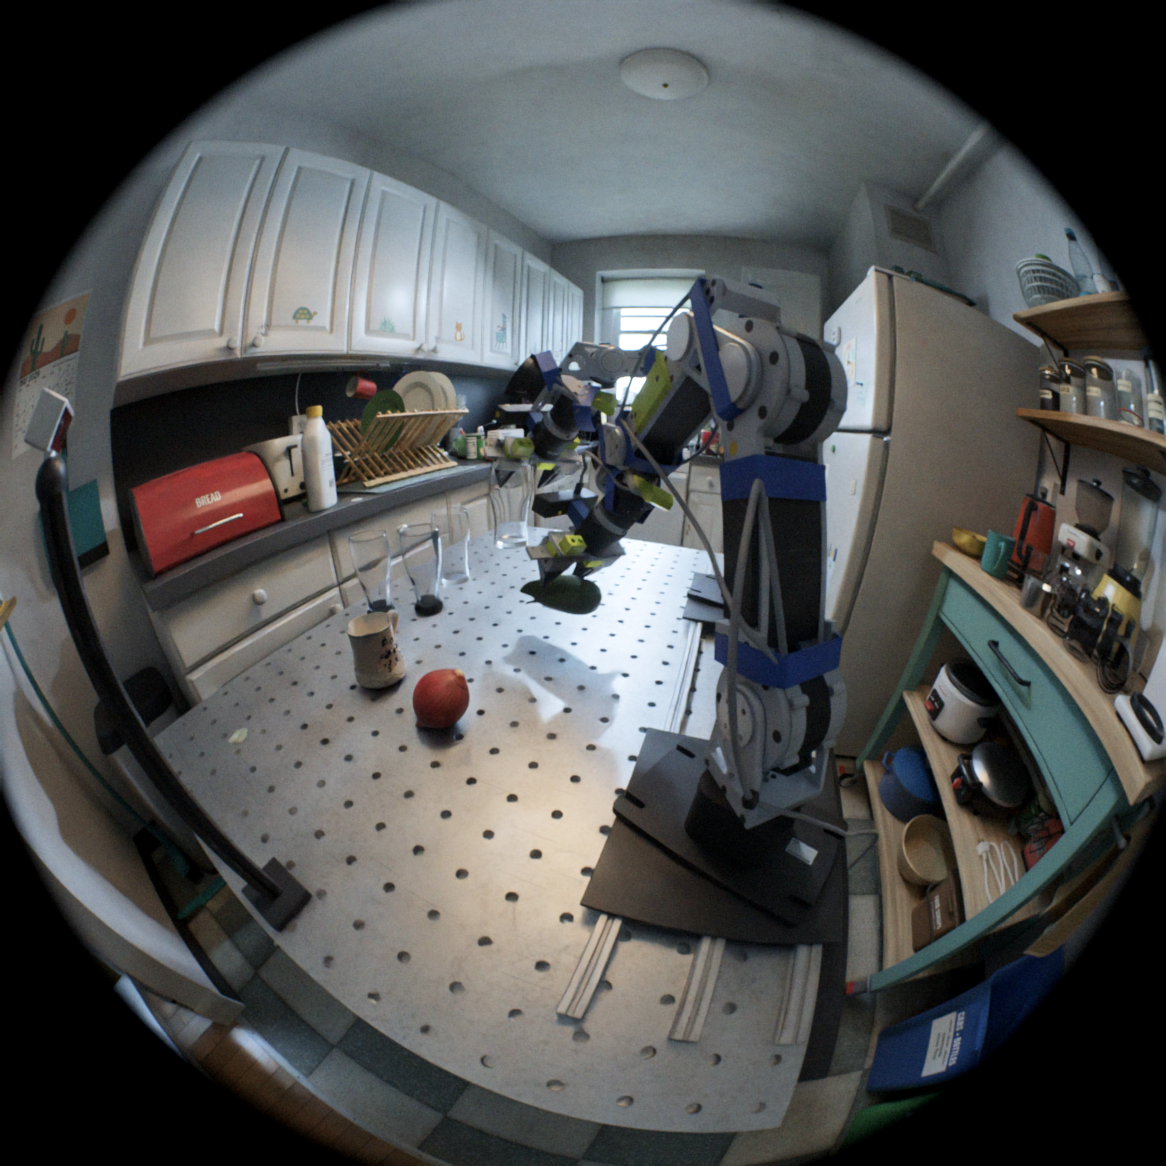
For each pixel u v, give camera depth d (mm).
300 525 666
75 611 68
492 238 1306
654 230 1962
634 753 428
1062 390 302
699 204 1500
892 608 947
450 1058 111
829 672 227
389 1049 317
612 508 498
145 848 443
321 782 344
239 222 352
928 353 629
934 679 951
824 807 307
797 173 905
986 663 503
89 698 381
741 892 232
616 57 341
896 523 859
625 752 430
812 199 1095
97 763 358
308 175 425
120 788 428
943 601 731
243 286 488
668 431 384
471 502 1290
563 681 550
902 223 762
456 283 1232
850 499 970
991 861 310
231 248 386
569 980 192
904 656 977
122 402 381
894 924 462
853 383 910
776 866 249
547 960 208
